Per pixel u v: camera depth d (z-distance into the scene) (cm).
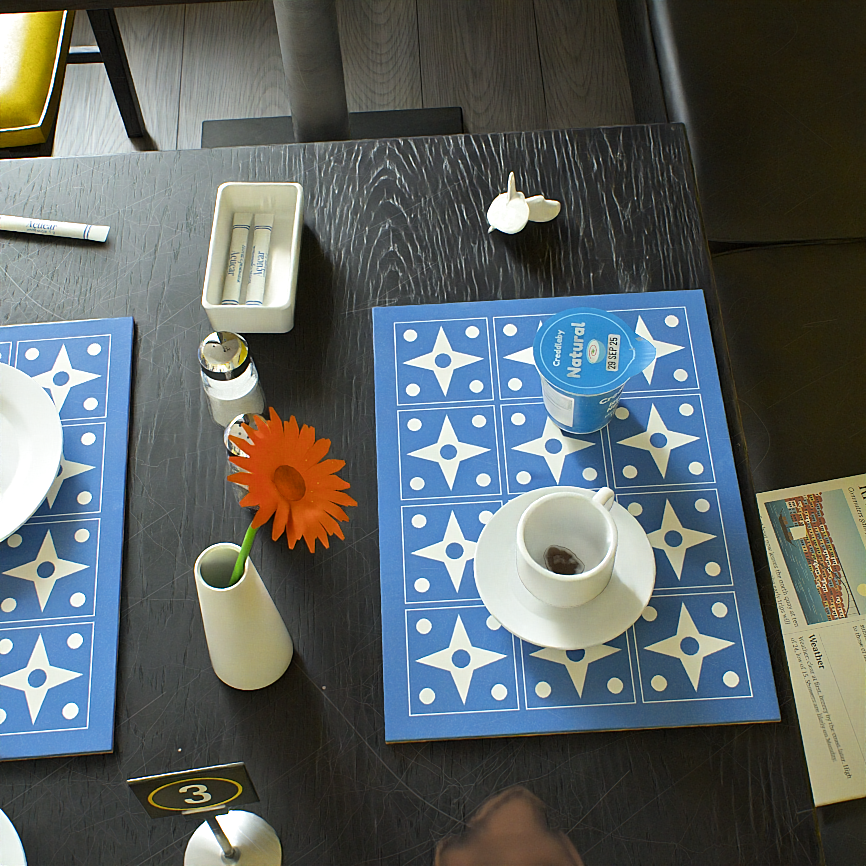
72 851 87.2
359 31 230.7
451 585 95.3
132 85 212.5
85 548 97.6
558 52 227.0
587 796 88.1
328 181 115.0
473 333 106.1
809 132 155.9
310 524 73.8
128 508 99.7
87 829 87.9
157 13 234.2
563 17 231.1
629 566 94.4
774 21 165.0
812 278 145.9
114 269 110.9
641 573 93.8
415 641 93.3
